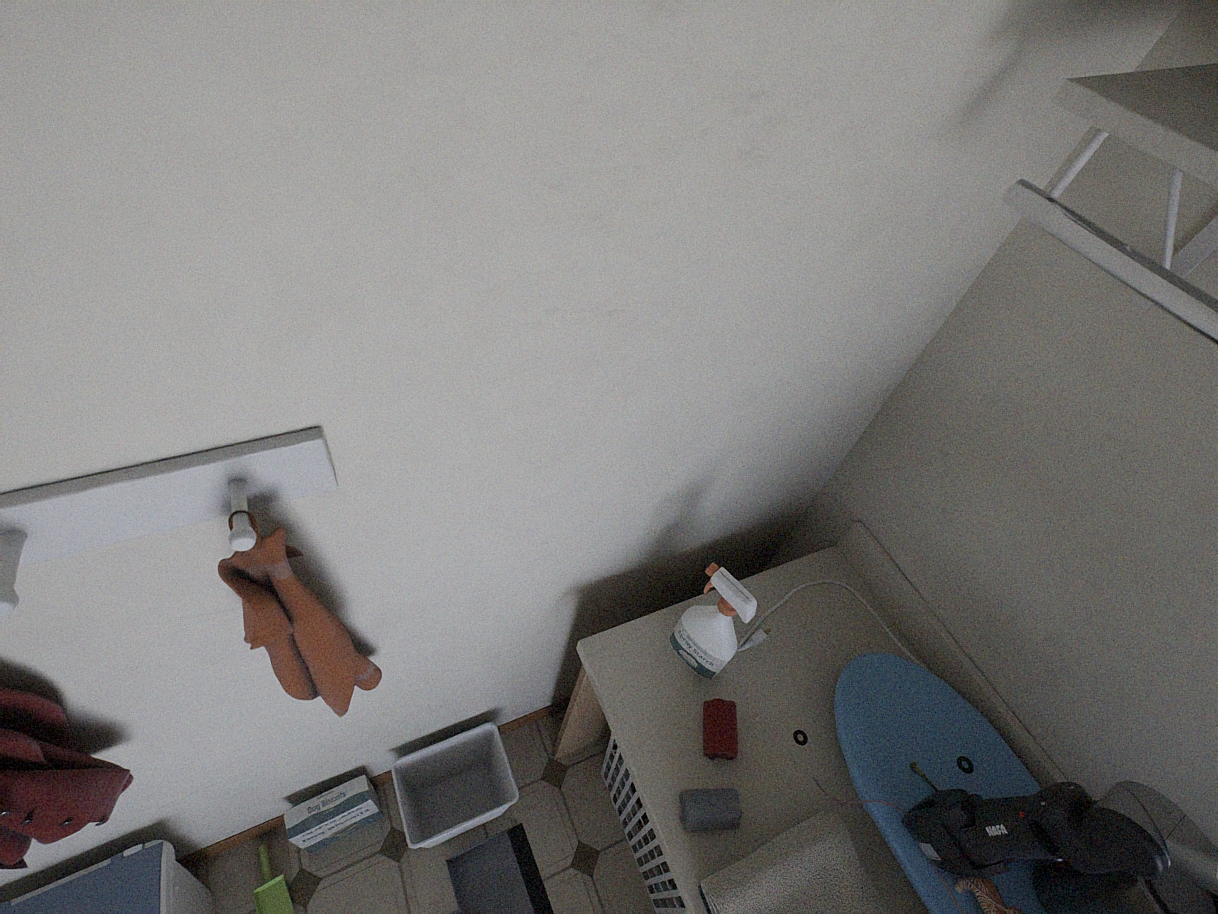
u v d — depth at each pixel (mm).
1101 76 550
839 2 522
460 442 763
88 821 852
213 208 449
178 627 819
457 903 1590
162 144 408
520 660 1459
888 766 1007
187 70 385
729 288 745
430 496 823
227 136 419
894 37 570
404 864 1665
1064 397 885
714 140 576
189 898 1379
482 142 490
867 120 631
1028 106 712
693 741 1075
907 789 989
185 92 393
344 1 389
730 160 601
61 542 605
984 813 827
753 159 611
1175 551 814
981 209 827
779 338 869
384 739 1500
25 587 658
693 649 1102
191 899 1391
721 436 1018
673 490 1099
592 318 691
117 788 904
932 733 1050
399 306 577
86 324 477
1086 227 570
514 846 1713
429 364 646
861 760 1007
